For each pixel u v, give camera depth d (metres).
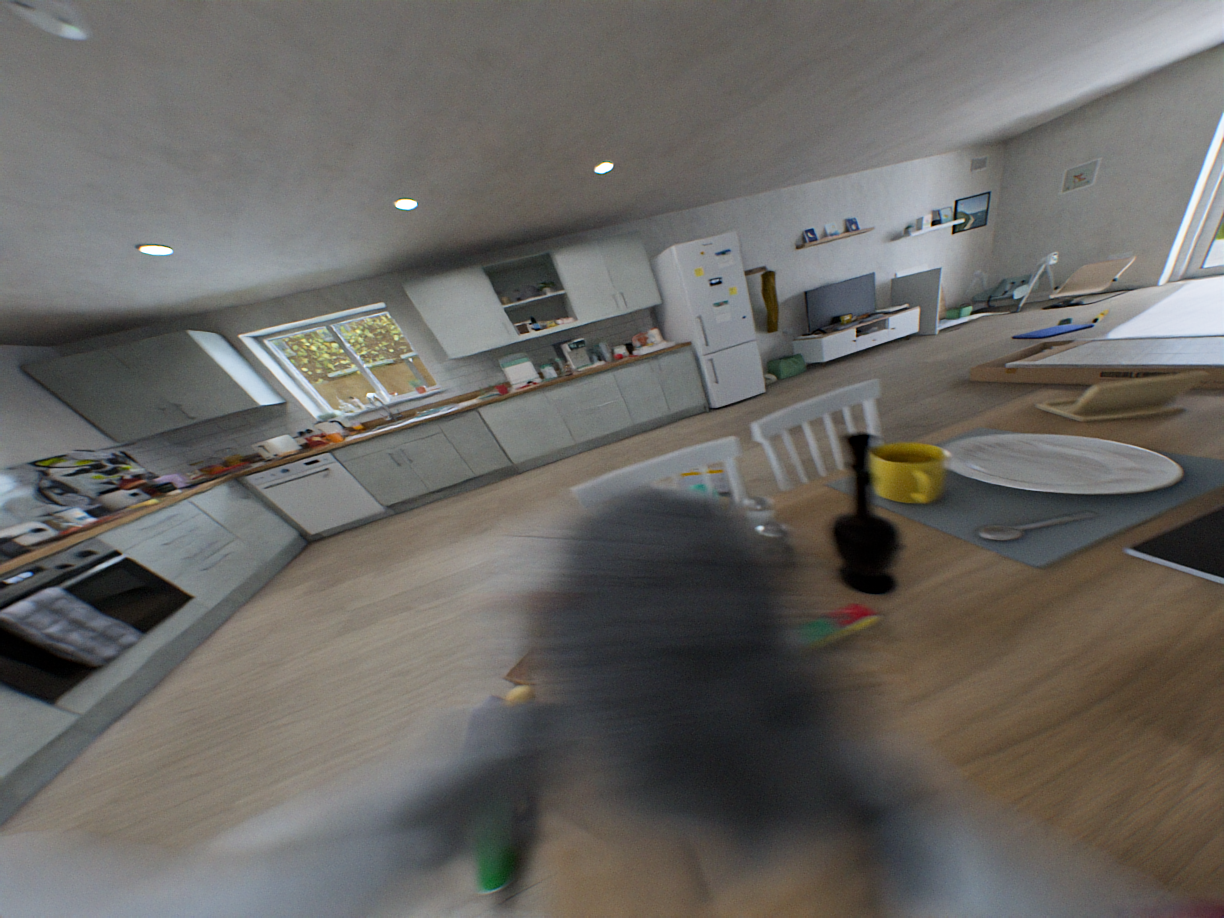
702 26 1.148
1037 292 4.093
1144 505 0.382
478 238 2.426
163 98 0.906
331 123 1.128
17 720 1.134
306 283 2.383
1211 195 2.994
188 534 1.902
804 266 3.610
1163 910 0.152
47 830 0.990
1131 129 3.086
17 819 1.050
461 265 2.741
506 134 1.416
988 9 1.466
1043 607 0.312
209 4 0.740
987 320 3.845
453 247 2.464
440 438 2.650
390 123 1.195
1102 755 0.220
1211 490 0.381
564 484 2.489
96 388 2.178
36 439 1.966
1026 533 0.388
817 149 2.507
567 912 0.216
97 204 1.196
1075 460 0.474
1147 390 0.519
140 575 1.603
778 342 3.880
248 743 1.093
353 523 2.780
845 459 1.791
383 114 1.149
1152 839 0.187
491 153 1.514
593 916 0.212
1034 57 2.012
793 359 3.736
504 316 2.694
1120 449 0.459
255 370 2.600
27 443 1.923
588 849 0.240
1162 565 0.320
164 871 0.814
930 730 0.253
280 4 0.774
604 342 3.021
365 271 2.459
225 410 2.412
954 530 0.419
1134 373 1.710
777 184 3.070
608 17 1.023
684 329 3.006
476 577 1.647
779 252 3.470
